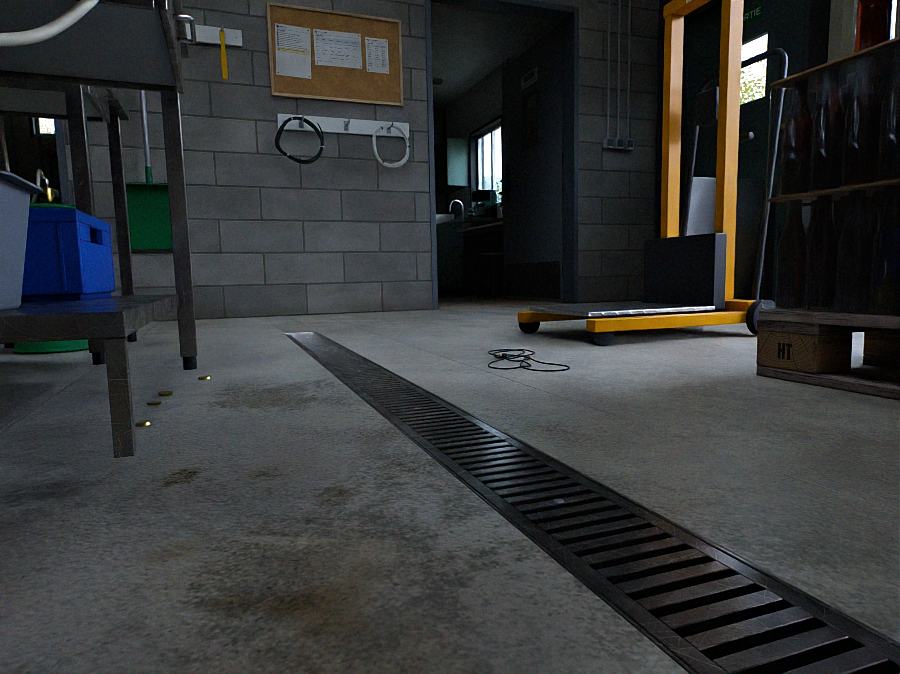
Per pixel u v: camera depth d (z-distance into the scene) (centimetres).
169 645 39.1
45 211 110.7
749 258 340.4
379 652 37.7
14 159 720.7
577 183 452.8
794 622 40.4
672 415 97.6
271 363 168.5
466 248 679.3
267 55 368.9
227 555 51.5
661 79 470.0
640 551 50.7
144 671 36.6
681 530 54.6
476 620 40.9
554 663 36.3
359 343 214.8
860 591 43.8
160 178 354.5
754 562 48.3
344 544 53.0
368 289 404.4
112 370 67.8
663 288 237.2
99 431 95.7
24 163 724.5
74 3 102.5
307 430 93.1
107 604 44.2
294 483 69.1
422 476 70.5
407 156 397.0
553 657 36.9
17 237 77.6
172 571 48.9
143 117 340.0
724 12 209.8
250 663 37.0
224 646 38.8
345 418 100.4
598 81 451.7
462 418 99.3
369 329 271.9
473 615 41.5
